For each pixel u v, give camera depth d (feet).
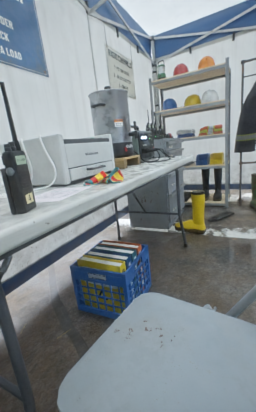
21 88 4.239
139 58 8.958
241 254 5.293
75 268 3.767
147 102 9.786
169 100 9.057
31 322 3.863
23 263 4.373
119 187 2.323
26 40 4.285
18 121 4.186
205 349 1.460
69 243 5.554
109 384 1.311
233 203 9.371
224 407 1.144
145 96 9.576
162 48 9.907
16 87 4.139
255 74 8.299
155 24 9.286
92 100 3.959
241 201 9.437
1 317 1.477
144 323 1.730
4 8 3.897
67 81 5.348
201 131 8.860
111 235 7.395
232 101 9.231
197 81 9.386
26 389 1.657
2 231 1.211
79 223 5.880
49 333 3.577
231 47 8.746
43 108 4.716
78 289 3.935
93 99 3.932
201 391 1.224
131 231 7.547
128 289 3.479
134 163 4.584
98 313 3.850
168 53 9.853
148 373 1.348
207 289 4.199
